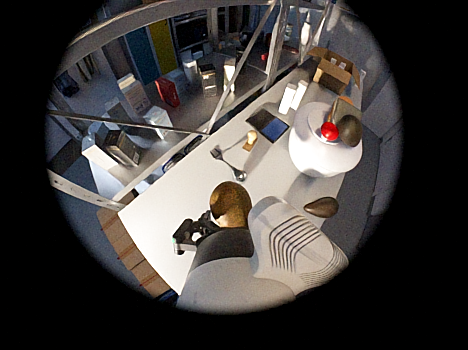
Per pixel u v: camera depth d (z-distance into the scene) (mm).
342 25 1462
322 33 1819
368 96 1705
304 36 916
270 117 591
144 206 393
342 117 270
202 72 474
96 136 336
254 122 576
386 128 1405
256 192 424
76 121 448
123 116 447
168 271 283
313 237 56
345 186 1228
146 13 168
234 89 608
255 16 2328
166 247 326
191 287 52
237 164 480
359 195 1142
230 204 204
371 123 1605
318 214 338
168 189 430
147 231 348
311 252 54
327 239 58
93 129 388
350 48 1611
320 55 660
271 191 424
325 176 358
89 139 319
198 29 1886
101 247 872
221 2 246
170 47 1700
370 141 1544
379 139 1558
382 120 1418
